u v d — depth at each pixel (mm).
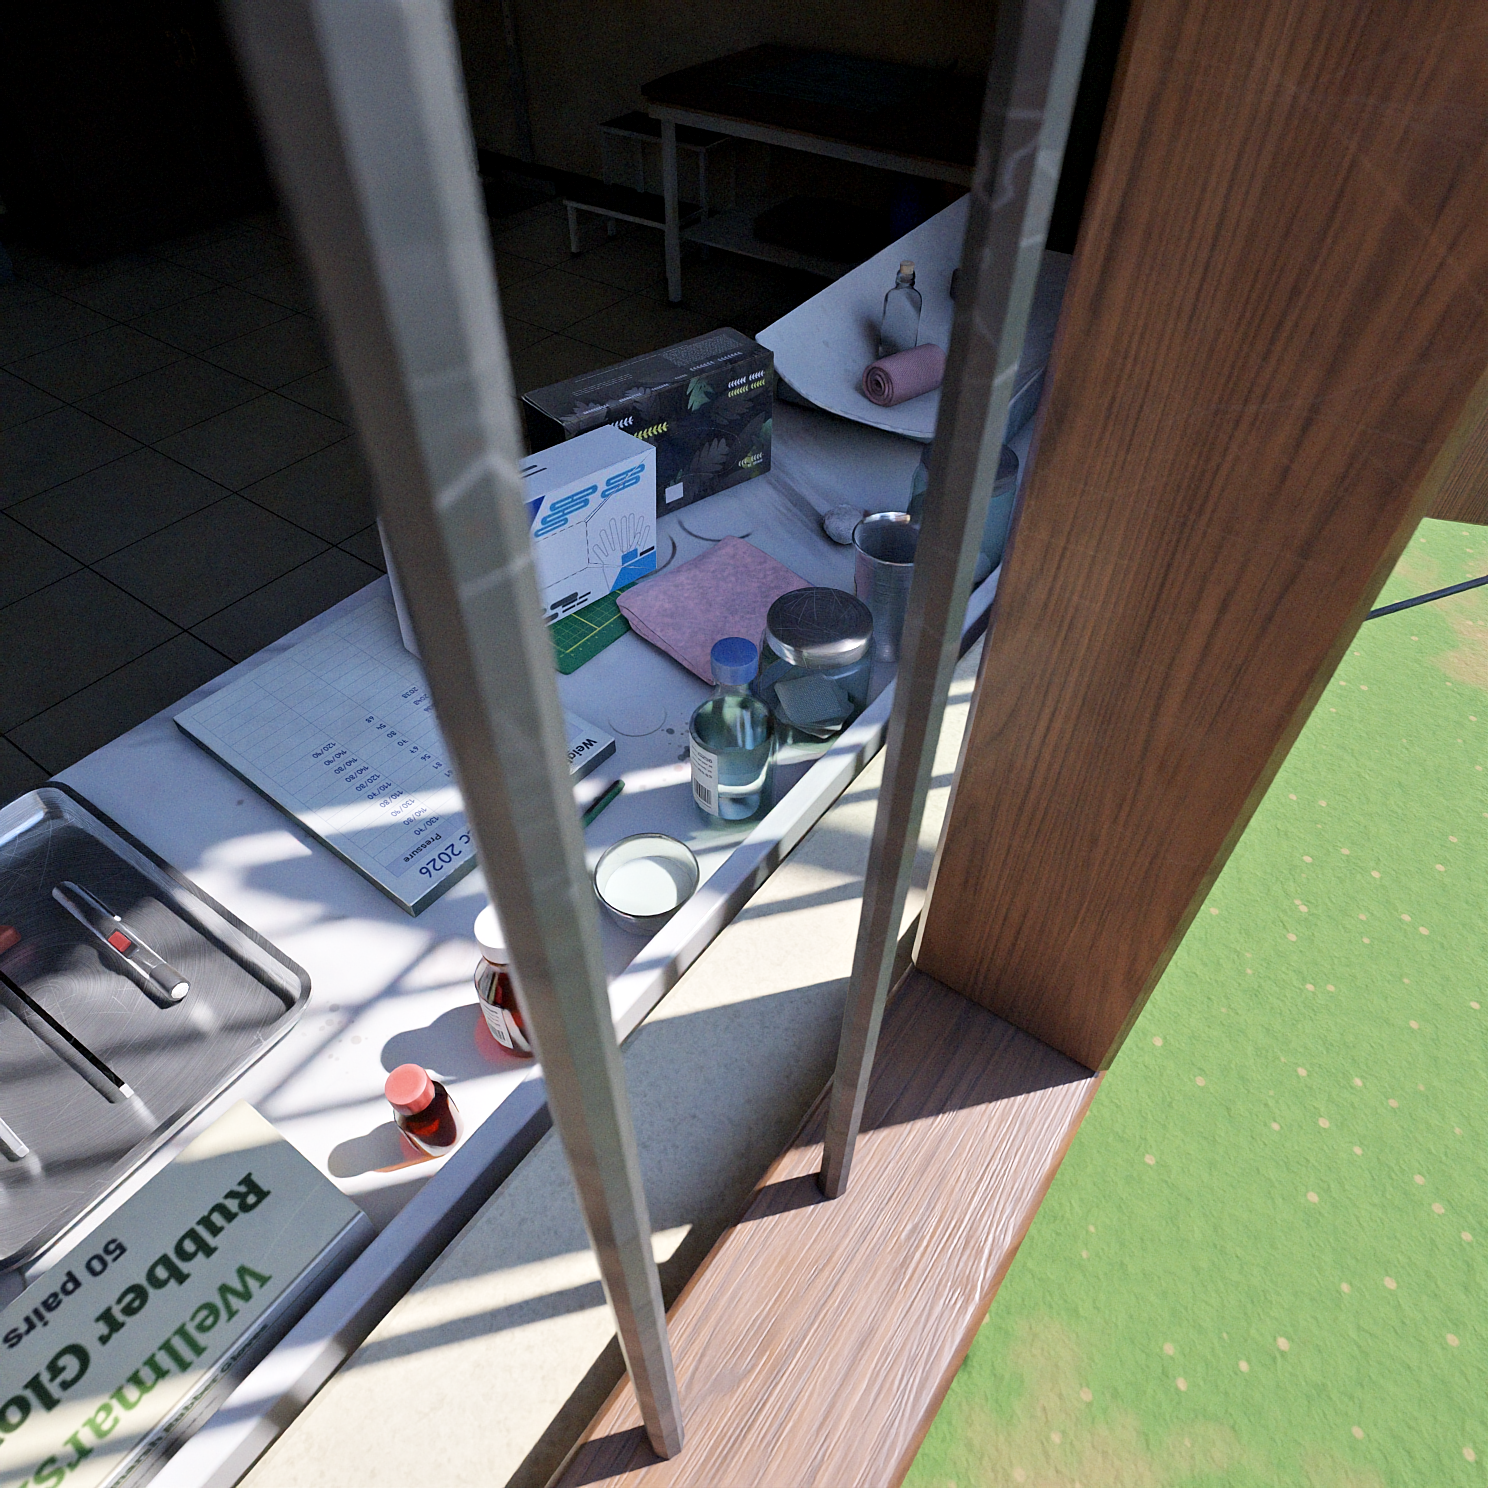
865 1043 302
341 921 676
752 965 528
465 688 86
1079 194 2126
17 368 3081
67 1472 399
